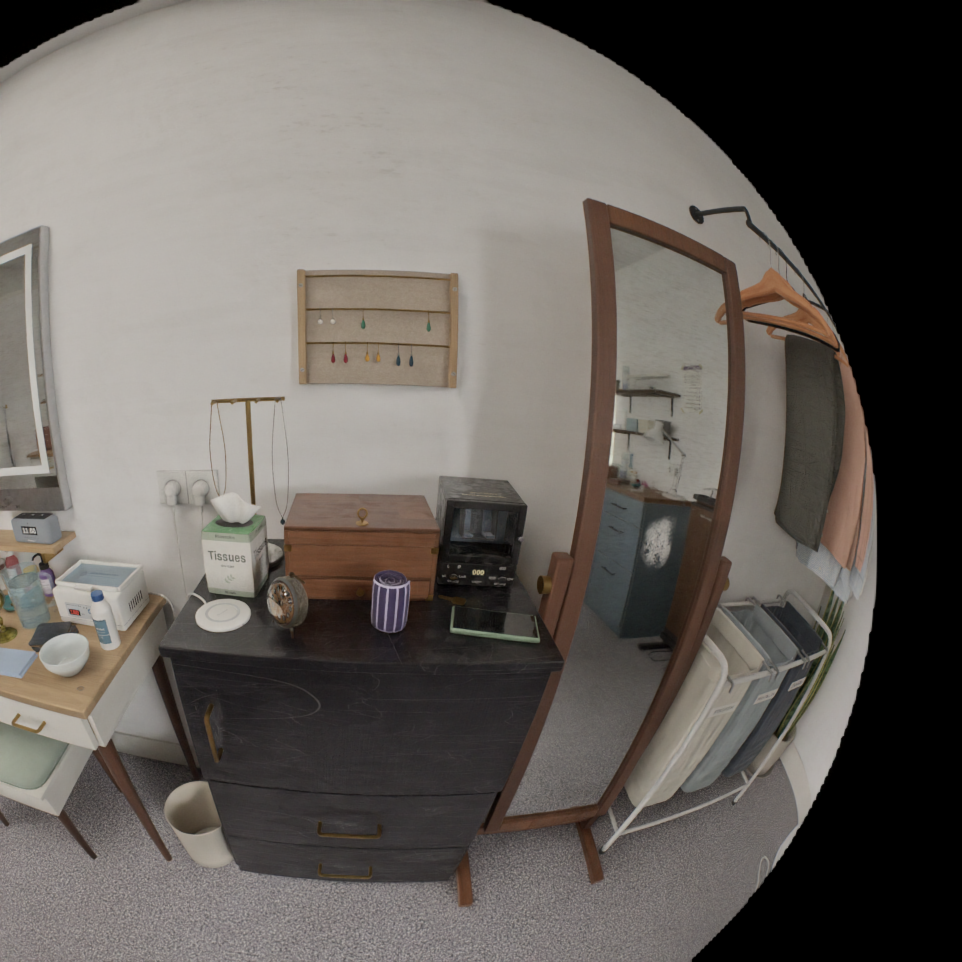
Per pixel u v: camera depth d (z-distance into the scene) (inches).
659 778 31.96
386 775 29.74
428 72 21.49
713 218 21.24
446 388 34.28
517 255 28.72
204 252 31.40
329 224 29.65
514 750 27.68
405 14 16.97
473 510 33.37
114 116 25.04
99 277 32.68
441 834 33.10
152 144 26.81
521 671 24.11
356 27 19.09
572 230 26.75
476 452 36.15
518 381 33.18
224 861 42.37
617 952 23.53
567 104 20.17
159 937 32.75
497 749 27.73
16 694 29.62
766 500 32.61
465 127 24.05
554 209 26.23
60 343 35.50
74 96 23.07
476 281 30.25
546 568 39.72
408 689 25.98
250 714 28.30
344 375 34.35
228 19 18.57
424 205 28.05
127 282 32.82
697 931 18.08
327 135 25.99
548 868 38.62
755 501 33.02
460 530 33.17
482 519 33.38
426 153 25.85
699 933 17.26
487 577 31.58
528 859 40.56
